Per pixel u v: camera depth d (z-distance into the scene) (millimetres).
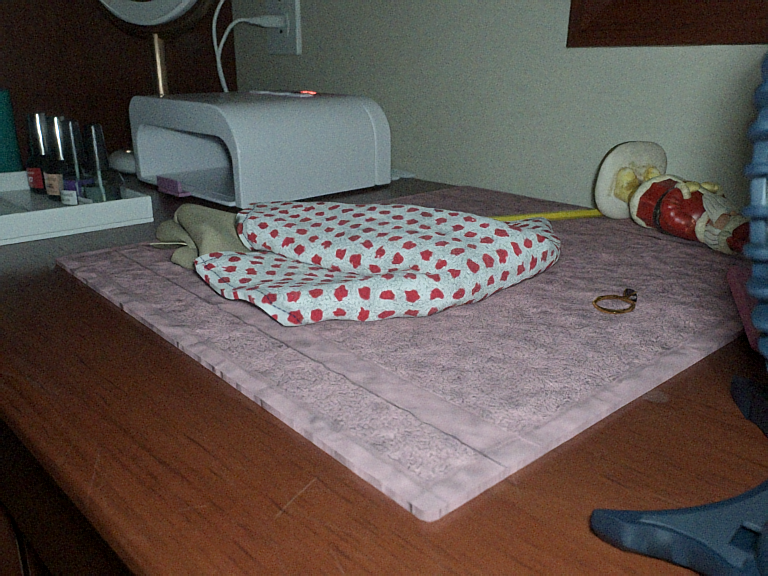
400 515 207
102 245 497
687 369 304
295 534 199
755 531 192
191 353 313
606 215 554
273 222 417
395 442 239
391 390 276
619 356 308
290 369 294
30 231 506
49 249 487
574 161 640
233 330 336
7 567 510
